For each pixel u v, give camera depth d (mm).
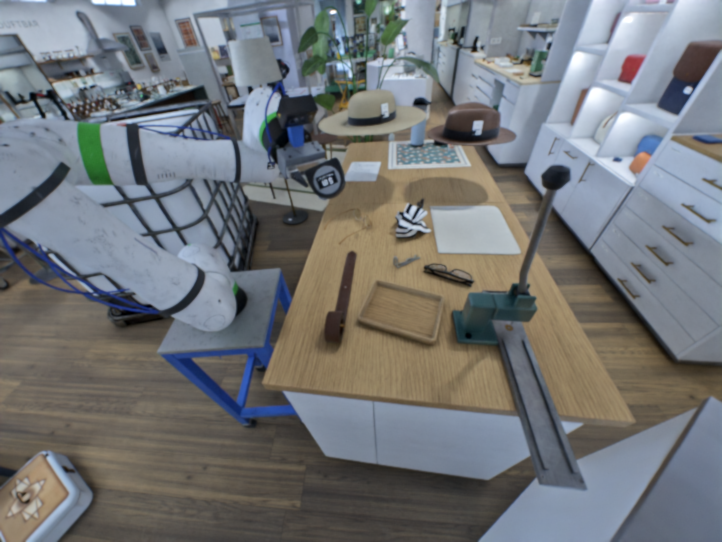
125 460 1298
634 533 384
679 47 1484
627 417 478
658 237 1445
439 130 1047
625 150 1888
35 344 1904
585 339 597
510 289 559
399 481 1142
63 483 1142
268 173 699
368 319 690
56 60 4728
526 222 2406
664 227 1373
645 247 1521
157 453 1309
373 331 670
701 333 1224
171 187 1386
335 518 1073
